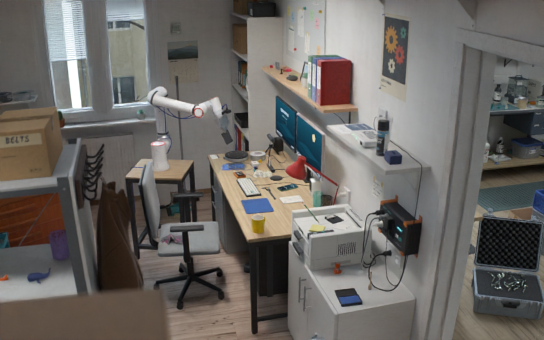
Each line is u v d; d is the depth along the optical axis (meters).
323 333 2.794
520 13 1.721
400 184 2.764
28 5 4.608
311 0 3.711
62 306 0.427
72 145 1.913
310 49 3.855
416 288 2.692
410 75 2.532
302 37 3.998
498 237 3.979
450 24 2.145
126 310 0.425
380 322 2.689
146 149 5.432
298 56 4.145
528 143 6.173
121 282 1.884
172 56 5.147
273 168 4.336
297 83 3.823
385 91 2.810
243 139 5.128
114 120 5.188
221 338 3.523
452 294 2.524
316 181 3.809
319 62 3.144
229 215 4.448
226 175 4.242
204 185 5.746
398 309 2.688
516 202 5.502
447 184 2.300
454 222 2.371
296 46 4.165
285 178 4.179
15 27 4.648
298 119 3.854
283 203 3.742
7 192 1.541
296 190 3.961
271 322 3.689
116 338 0.391
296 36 4.136
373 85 2.946
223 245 4.586
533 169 6.439
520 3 1.713
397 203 2.791
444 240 2.394
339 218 3.165
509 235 3.942
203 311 3.807
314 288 2.874
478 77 2.122
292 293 3.332
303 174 3.314
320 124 3.868
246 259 4.493
